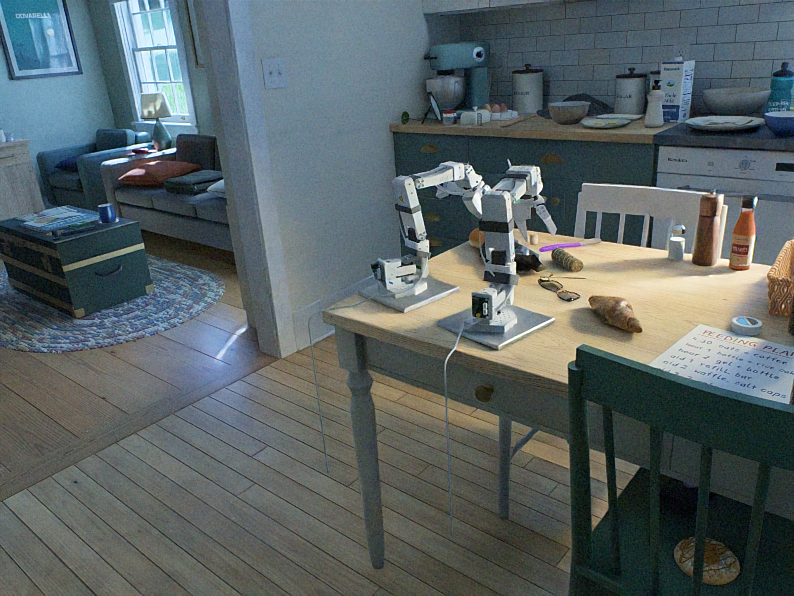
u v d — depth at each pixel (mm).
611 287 1441
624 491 1249
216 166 4647
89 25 5775
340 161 2947
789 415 728
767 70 2602
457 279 1551
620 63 2961
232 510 1959
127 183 4621
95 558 1808
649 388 835
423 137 3068
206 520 1924
